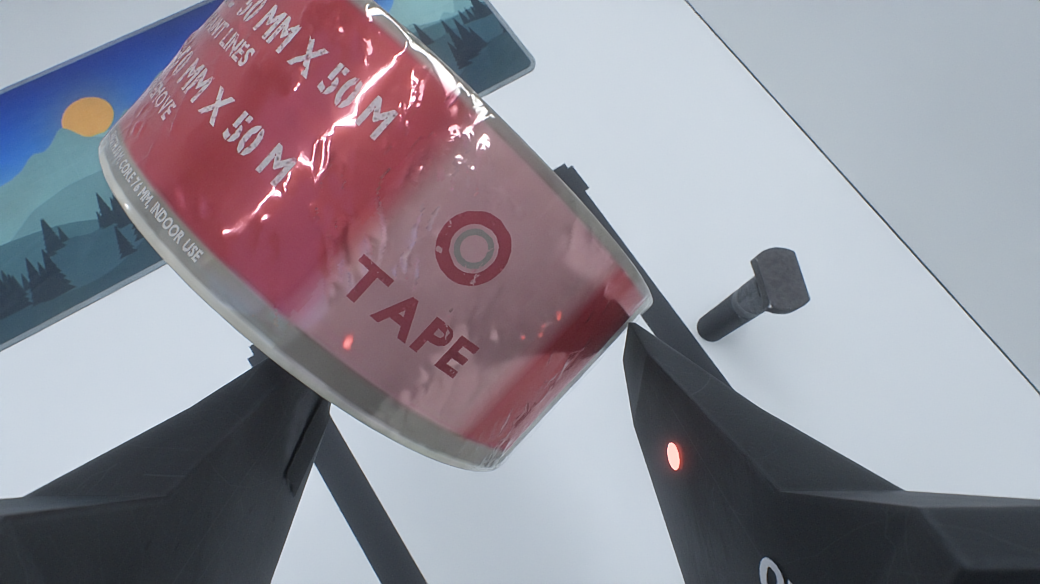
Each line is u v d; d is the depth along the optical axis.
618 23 0.545
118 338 0.435
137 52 0.509
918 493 0.070
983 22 0.355
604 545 0.407
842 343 0.460
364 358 0.092
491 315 0.097
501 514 0.410
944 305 0.474
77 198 0.465
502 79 0.518
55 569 0.054
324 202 0.088
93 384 0.424
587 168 0.497
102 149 0.104
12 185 0.466
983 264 0.439
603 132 0.508
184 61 0.102
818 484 0.075
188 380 0.428
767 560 0.076
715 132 0.514
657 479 0.110
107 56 0.506
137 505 0.065
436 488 0.413
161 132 0.095
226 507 0.083
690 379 0.102
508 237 0.093
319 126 0.088
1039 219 0.387
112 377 0.426
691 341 0.455
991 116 0.379
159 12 0.524
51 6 0.521
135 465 0.075
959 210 0.432
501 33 0.533
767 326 0.461
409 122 0.087
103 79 0.499
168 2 0.528
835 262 0.481
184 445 0.079
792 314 0.465
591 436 0.429
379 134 0.087
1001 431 0.445
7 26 0.512
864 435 0.439
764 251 0.347
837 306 0.469
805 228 0.489
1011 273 0.424
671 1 0.555
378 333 0.092
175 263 0.089
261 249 0.088
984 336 0.467
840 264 0.481
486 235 0.092
